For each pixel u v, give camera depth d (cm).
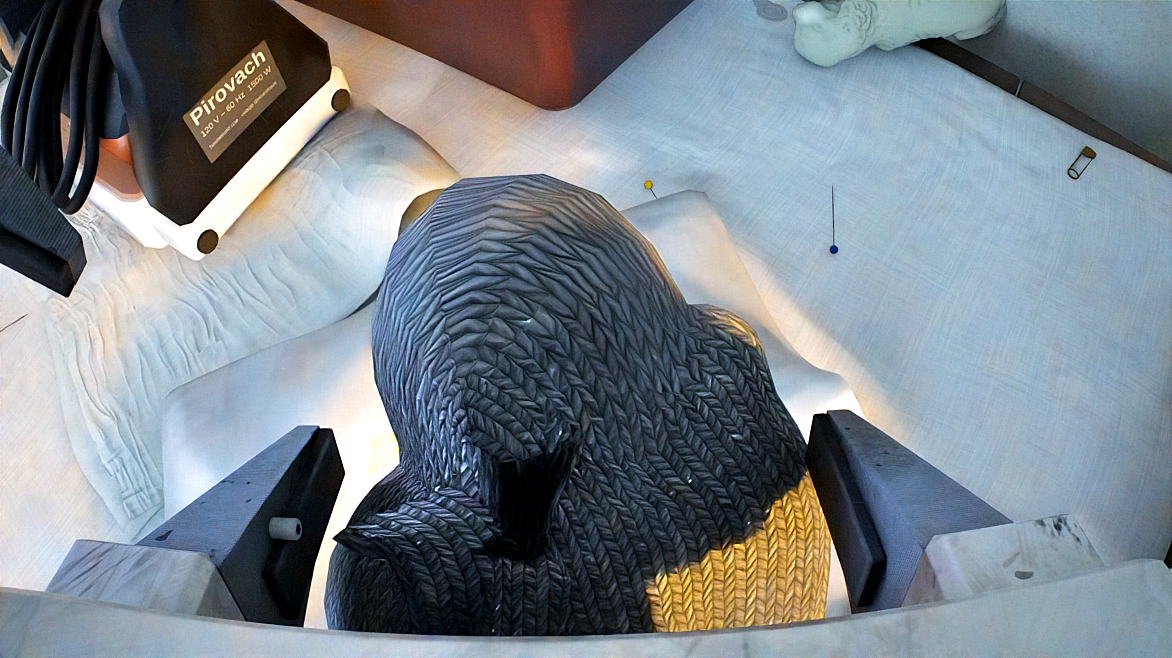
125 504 25.7
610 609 8.8
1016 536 5.9
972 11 30.6
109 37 22.2
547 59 30.8
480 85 35.7
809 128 32.7
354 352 25.3
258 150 30.7
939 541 6.0
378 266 29.6
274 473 8.3
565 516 8.3
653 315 9.0
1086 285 27.4
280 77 29.8
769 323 26.6
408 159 29.7
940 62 34.7
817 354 27.1
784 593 10.1
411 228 9.3
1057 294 27.3
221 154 28.8
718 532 9.3
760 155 32.1
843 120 32.9
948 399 25.6
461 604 7.8
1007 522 6.6
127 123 26.0
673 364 9.1
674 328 9.1
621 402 8.9
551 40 29.8
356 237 30.2
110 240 33.0
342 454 23.8
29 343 30.6
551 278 8.7
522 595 8.0
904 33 32.8
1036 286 27.6
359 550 7.7
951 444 24.7
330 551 22.8
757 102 33.7
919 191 30.5
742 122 33.2
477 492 8.0
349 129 34.0
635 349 8.9
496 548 7.9
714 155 32.2
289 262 30.7
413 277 8.8
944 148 31.6
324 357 26.0
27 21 31.3
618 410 8.9
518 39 30.4
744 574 9.8
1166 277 27.1
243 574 7.0
